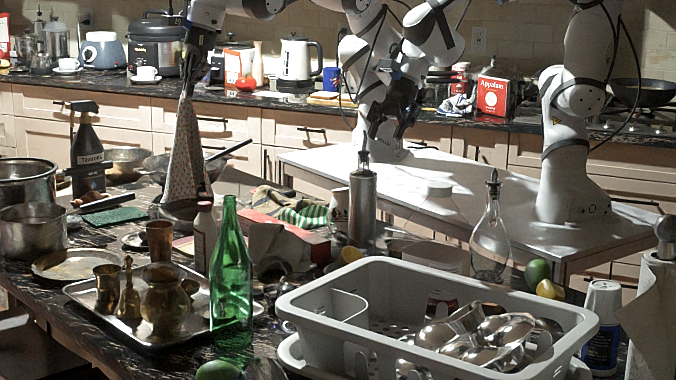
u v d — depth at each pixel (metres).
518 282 2.036
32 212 2.237
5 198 2.247
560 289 1.910
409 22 2.304
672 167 3.452
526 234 2.303
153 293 1.717
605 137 3.487
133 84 4.321
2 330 2.447
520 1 4.102
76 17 5.031
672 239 1.304
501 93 3.710
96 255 2.136
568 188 2.361
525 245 2.233
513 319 1.517
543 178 2.401
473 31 4.211
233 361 1.653
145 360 1.650
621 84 3.837
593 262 2.236
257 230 2.078
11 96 4.566
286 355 1.612
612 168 3.530
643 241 2.349
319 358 1.591
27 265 2.084
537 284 1.959
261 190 2.538
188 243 2.204
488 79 3.745
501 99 3.715
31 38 4.777
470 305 1.511
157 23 4.436
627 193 3.541
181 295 1.732
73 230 2.320
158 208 2.423
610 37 2.284
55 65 4.737
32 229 2.093
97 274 1.867
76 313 1.839
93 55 4.622
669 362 1.287
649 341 1.266
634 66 3.985
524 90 4.114
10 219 2.208
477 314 1.462
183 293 1.742
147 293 1.727
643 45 3.949
